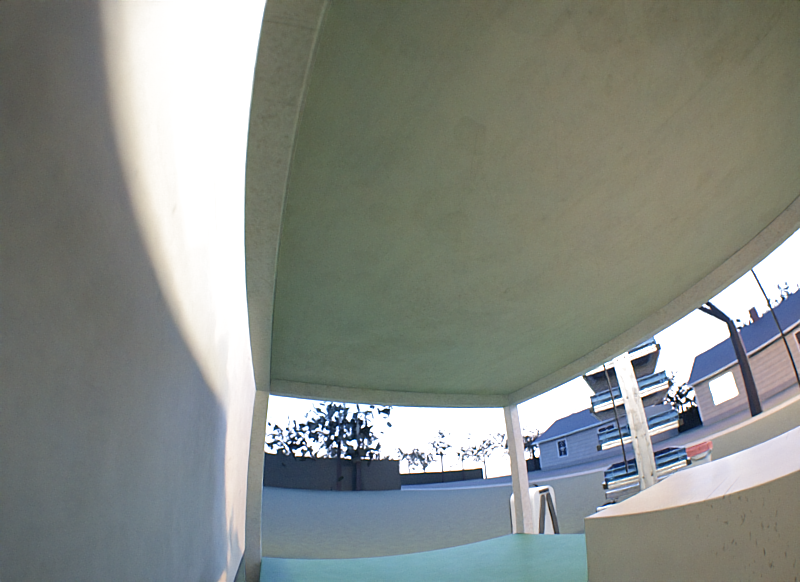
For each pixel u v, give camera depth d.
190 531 0.385
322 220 0.356
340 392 0.865
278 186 0.266
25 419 0.085
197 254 0.391
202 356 0.493
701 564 0.124
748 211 0.311
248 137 0.221
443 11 0.176
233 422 0.955
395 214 0.353
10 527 0.051
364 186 0.318
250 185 0.261
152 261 0.249
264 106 0.201
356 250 0.402
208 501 0.547
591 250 0.408
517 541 0.697
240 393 1.107
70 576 0.082
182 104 0.223
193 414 0.449
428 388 0.916
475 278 0.461
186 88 0.218
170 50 0.163
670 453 0.958
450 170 0.304
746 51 0.129
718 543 0.120
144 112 0.166
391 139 0.273
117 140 0.145
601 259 0.426
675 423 0.990
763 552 0.077
